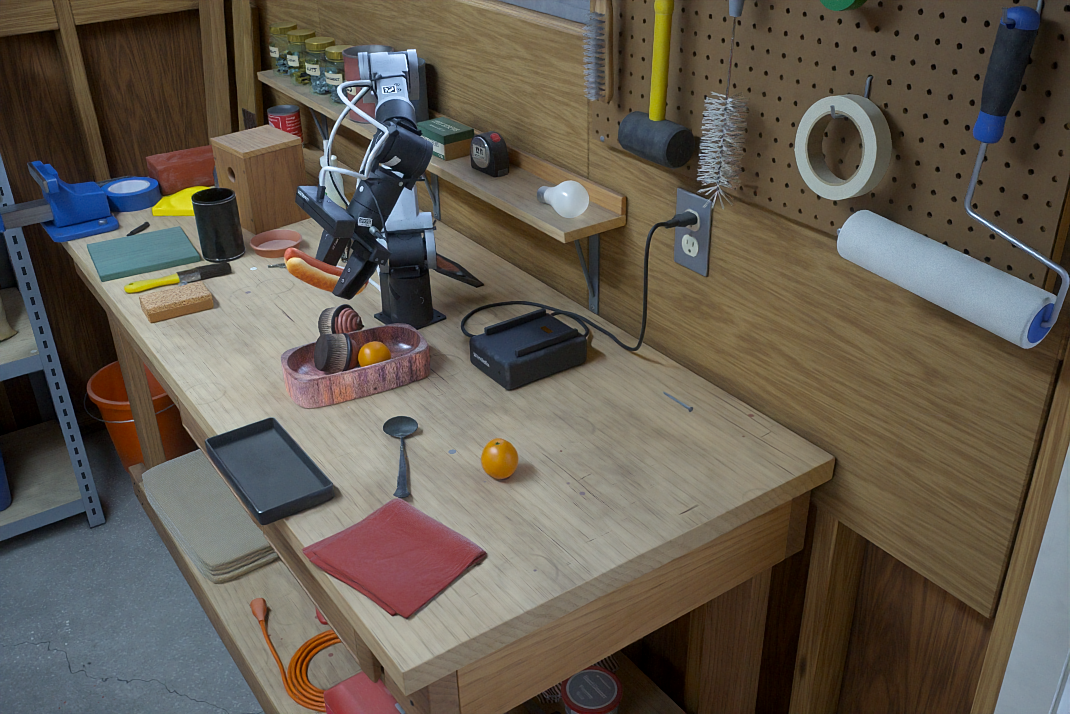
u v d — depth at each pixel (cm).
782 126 125.6
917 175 111.7
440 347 166.4
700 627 180.6
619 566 120.3
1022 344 100.1
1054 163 98.6
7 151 276.1
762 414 147.2
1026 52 94.2
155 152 298.3
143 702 220.7
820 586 150.8
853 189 113.3
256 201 206.1
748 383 148.7
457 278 188.1
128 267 192.8
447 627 111.9
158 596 249.2
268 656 204.2
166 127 297.2
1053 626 116.1
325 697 177.5
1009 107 97.3
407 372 155.5
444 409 150.2
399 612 113.3
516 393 153.6
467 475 136.0
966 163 106.4
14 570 258.5
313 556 121.9
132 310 180.3
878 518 135.3
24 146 278.0
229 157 205.3
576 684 187.0
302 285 187.7
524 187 171.8
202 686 224.2
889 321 124.0
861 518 137.9
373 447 142.1
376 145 140.7
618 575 120.8
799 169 118.9
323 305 180.4
